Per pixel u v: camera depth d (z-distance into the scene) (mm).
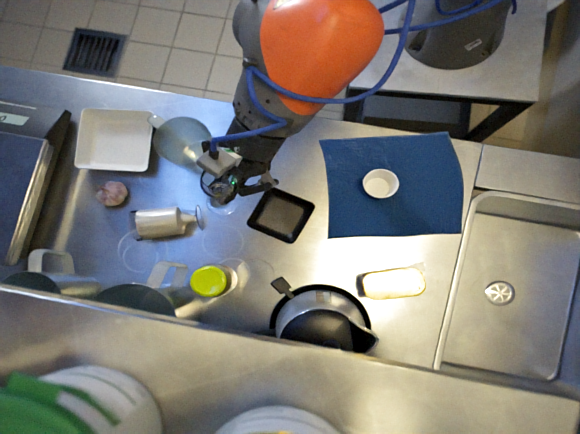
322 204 906
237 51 1896
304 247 898
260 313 889
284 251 899
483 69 1106
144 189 925
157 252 910
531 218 1067
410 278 804
